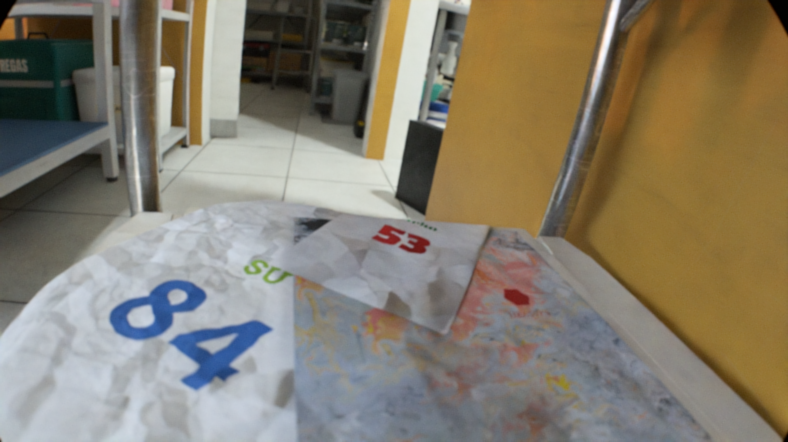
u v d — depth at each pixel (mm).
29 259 747
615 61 390
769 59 266
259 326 237
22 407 139
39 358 166
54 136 914
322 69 2992
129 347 194
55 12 1003
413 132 1371
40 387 152
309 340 232
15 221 873
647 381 239
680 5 356
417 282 312
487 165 863
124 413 156
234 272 284
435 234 402
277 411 182
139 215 336
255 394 189
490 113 856
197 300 246
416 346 245
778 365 252
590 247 525
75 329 192
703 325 333
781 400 244
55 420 140
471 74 964
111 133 1154
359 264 323
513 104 756
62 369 165
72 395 155
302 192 1419
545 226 502
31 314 196
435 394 211
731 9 297
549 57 630
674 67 374
